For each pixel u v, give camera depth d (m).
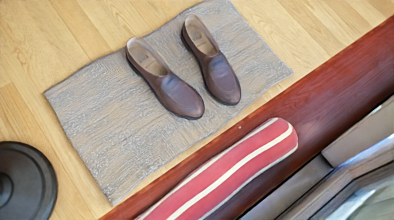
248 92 0.976
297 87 1.015
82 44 1.003
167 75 0.893
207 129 0.920
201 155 0.903
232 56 1.027
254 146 0.845
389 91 1.041
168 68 0.901
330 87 1.025
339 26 1.127
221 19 1.072
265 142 0.849
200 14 1.067
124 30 1.036
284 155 0.863
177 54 1.010
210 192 0.788
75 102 0.914
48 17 1.027
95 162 0.855
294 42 1.083
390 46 1.110
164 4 1.090
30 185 0.795
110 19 1.047
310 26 1.115
